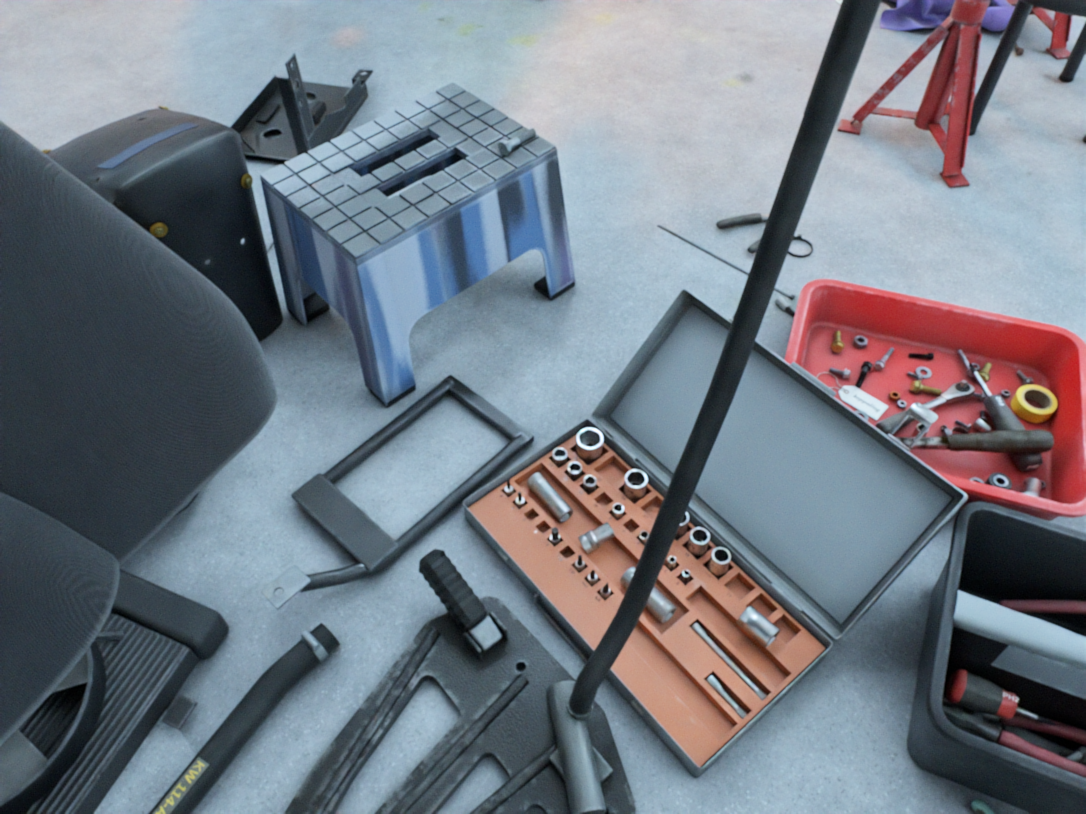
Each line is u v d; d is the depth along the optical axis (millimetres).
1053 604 858
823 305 1168
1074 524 979
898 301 1128
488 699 853
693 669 860
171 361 564
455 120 1105
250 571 966
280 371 1158
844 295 1149
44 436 490
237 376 627
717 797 803
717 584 919
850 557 888
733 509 962
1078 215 1324
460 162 1047
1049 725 805
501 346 1177
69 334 487
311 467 1055
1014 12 1311
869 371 1129
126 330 524
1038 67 1597
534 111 1544
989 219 1323
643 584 764
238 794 815
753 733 839
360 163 1060
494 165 1041
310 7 1815
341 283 1012
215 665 897
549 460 1028
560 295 1239
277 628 921
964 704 805
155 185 972
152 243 537
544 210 1114
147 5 1839
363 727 838
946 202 1352
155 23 1787
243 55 1695
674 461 1009
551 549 951
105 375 517
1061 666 798
